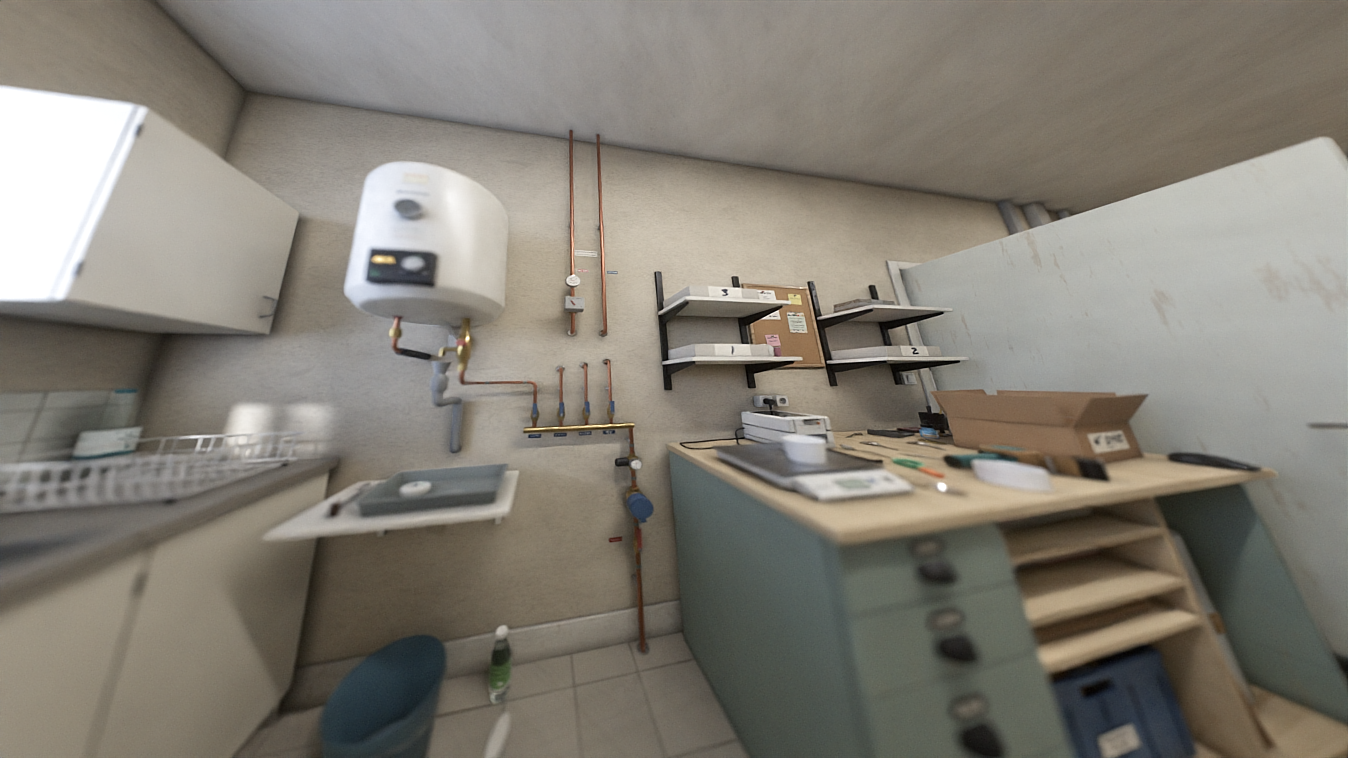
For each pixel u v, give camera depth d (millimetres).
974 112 1293
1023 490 599
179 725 523
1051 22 965
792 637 543
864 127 1363
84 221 571
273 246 949
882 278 1589
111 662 439
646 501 949
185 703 532
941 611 476
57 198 570
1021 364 1199
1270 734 620
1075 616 592
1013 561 549
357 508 690
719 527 770
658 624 970
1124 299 983
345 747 554
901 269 1629
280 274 975
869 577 466
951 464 746
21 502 581
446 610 882
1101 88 1192
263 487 655
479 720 732
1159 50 1054
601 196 1296
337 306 1026
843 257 1570
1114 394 869
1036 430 819
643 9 915
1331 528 720
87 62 750
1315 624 665
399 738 588
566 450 1059
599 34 979
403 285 665
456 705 767
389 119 1241
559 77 1117
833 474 624
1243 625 729
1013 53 1057
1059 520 683
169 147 684
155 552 487
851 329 1459
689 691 792
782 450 803
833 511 519
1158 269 928
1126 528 643
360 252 692
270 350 955
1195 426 873
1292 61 1099
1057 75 1137
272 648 703
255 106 1142
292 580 757
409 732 603
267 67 1066
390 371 1009
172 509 537
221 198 795
